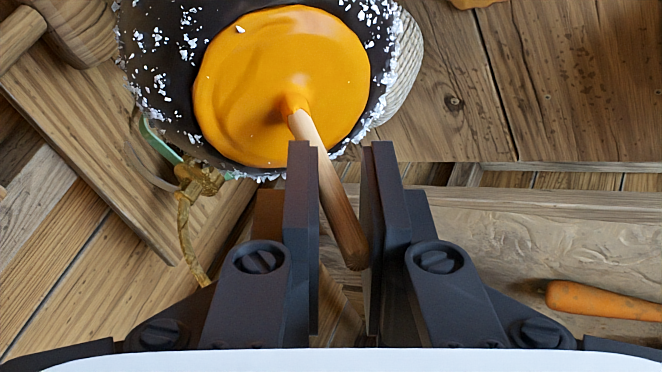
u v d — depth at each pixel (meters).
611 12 0.387
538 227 0.564
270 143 0.195
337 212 0.143
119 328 0.618
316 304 0.132
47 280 0.554
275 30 0.177
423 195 0.147
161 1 0.181
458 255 0.120
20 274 0.533
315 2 0.179
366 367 0.085
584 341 0.111
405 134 0.546
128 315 0.626
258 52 0.178
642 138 0.451
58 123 0.472
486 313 0.105
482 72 0.462
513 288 0.655
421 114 0.520
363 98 0.199
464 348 0.098
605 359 0.088
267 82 0.182
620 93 0.430
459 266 0.119
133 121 0.528
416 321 0.109
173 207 0.567
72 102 0.481
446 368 0.085
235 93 0.183
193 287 0.697
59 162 0.490
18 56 0.404
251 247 0.121
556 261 0.592
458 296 0.109
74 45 0.431
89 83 0.493
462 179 1.080
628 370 0.086
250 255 0.121
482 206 0.572
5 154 0.495
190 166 0.504
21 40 0.402
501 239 0.598
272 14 0.175
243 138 0.192
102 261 0.599
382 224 0.125
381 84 0.207
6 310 0.524
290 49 0.179
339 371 0.084
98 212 0.594
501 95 0.471
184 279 0.685
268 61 0.179
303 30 0.178
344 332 0.958
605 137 0.464
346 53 0.185
